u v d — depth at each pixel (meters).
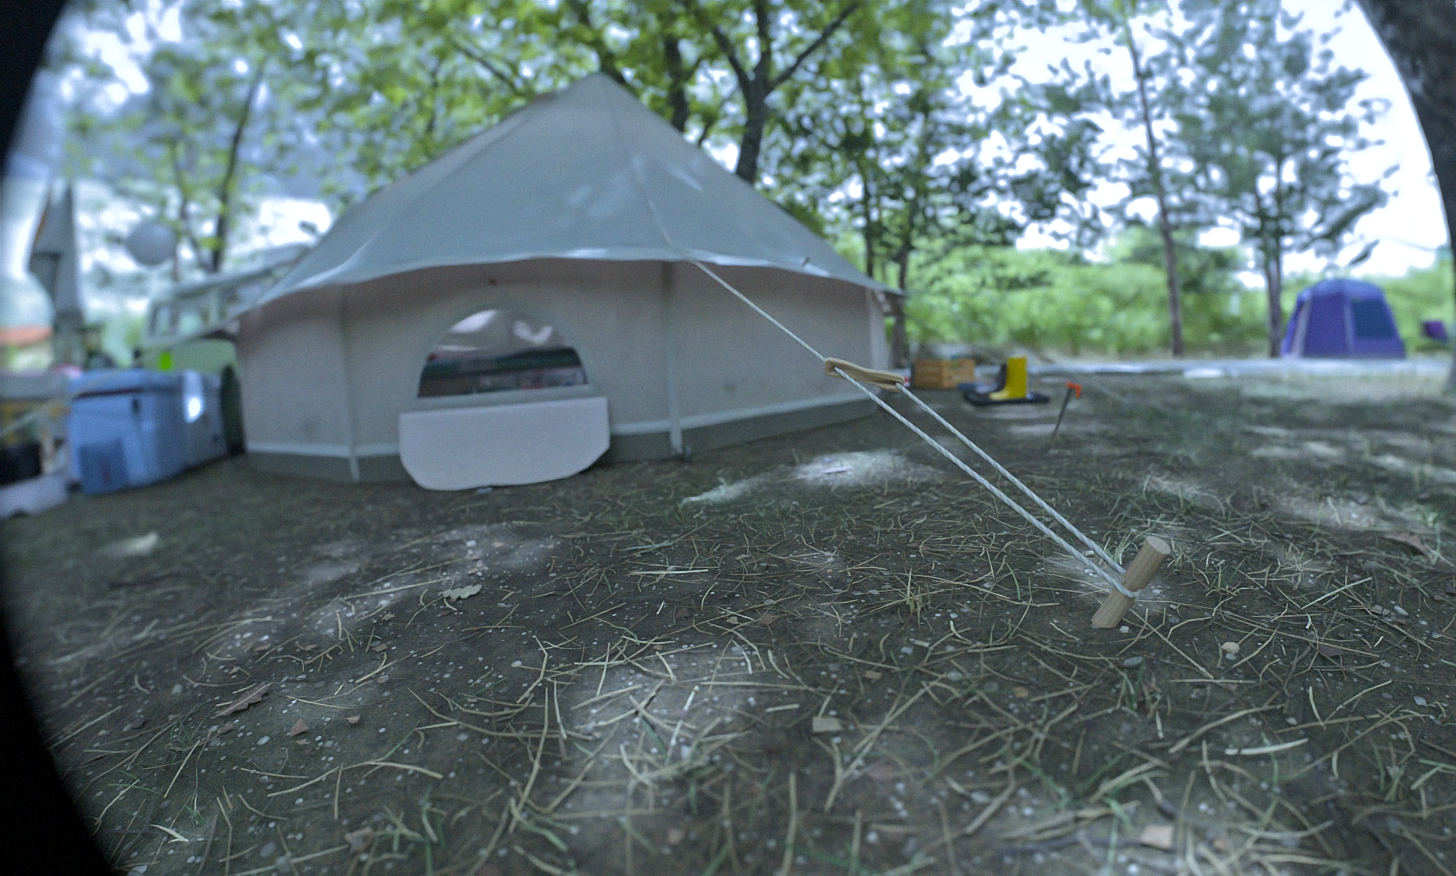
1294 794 0.125
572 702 0.262
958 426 1.567
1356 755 0.126
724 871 0.148
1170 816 0.145
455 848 0.121
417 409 0.897
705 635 0.374
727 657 0.338
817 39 5.382
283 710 0.153
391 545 0.490
